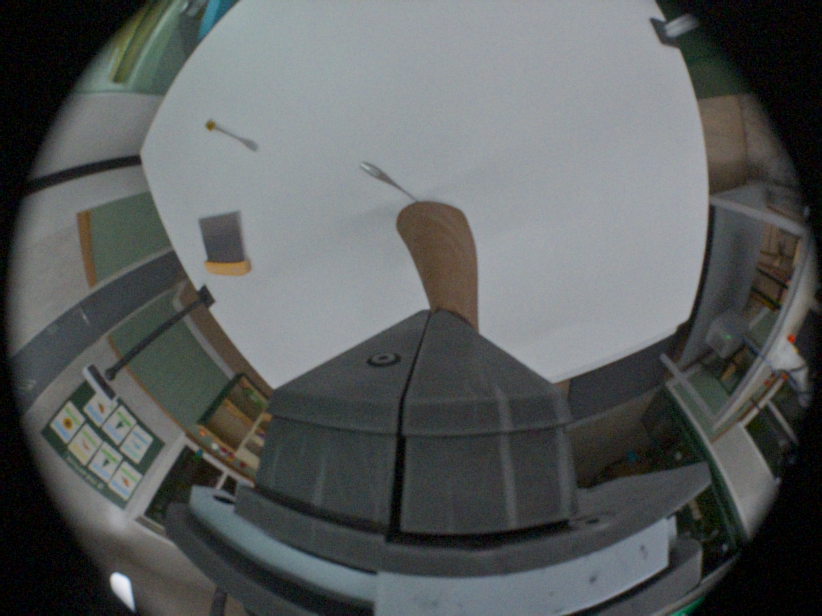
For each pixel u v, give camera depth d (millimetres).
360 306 378
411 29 131
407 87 187
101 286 309
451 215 222
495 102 185
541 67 139
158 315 1230
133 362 879
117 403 616
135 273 522
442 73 171
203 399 1498
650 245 234
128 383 780
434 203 240
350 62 165
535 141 205
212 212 299
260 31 105
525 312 345
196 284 406
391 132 225
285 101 195
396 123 218
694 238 190
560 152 204
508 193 251
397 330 73
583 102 152
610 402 1515
